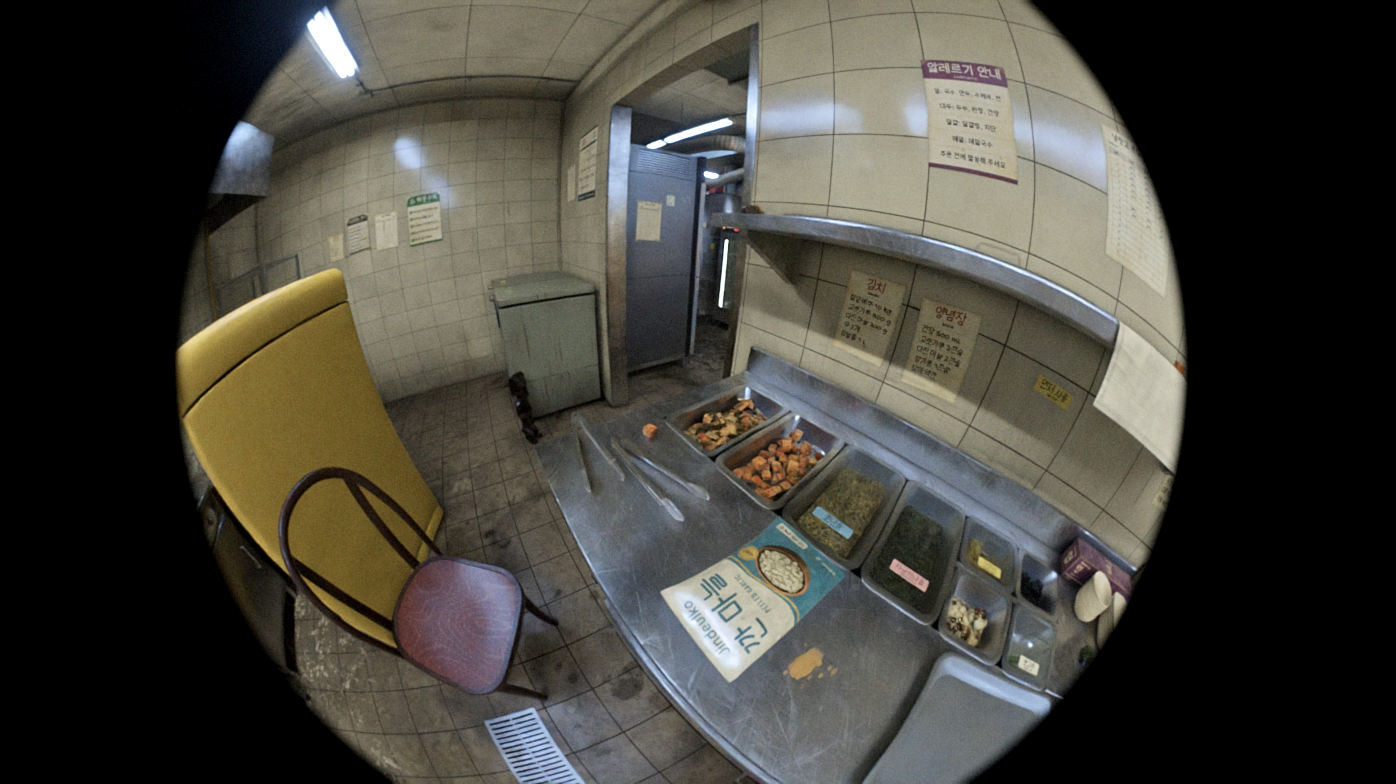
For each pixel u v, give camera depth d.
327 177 0.777
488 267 2.115
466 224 1.838
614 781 0.238
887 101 0.378
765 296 0.856
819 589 0.289
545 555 1.059
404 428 1.606
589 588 0.954
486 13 0.485
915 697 0.124
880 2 0.209
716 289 3.841
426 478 1.275
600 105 1.355
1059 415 0.247
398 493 0.795
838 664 0.211
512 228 2.110
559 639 0.727
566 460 0.549
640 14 0.784
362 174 1.020
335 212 0.976
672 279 2.353
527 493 1.362
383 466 0.741
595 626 0.806
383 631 0.380
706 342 3.512
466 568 0.571
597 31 0.904
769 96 0.604
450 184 1.598
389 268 1.523
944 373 0.481
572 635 0.754
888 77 0.341
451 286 1.959
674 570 0.361
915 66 0.274
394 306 1.661
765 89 0.602
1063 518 0.194
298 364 0.361
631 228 1.945
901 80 0.322
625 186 1.536
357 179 1.006
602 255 1.736
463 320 2.137
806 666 0.218
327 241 1.014
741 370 1.017
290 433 0.303
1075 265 0.173
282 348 0.291
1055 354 0.251
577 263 2.157
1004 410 0.367
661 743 0.403
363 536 0.516
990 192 0.291
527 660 0.613
